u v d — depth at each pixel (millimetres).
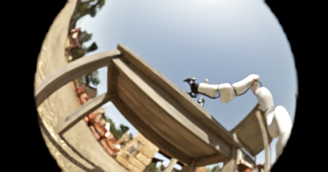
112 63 453
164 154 4761
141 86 393
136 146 3429
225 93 384
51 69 295
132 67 455
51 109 191
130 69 436
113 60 421
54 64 416
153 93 398
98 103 548
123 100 702
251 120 1521
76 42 4369
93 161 512
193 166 511
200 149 504
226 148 339
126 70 417
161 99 395
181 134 521
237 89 378
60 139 156
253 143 1510
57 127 177
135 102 614
